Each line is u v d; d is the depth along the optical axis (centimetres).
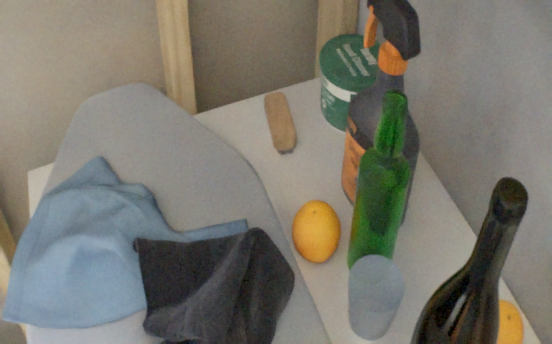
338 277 68.6
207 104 102.4
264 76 104.0
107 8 82.7
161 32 86.2
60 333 50.7
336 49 83.1
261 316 49.6
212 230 57.1
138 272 53.2
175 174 63.7
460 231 73.0
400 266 69.6
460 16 65.5
